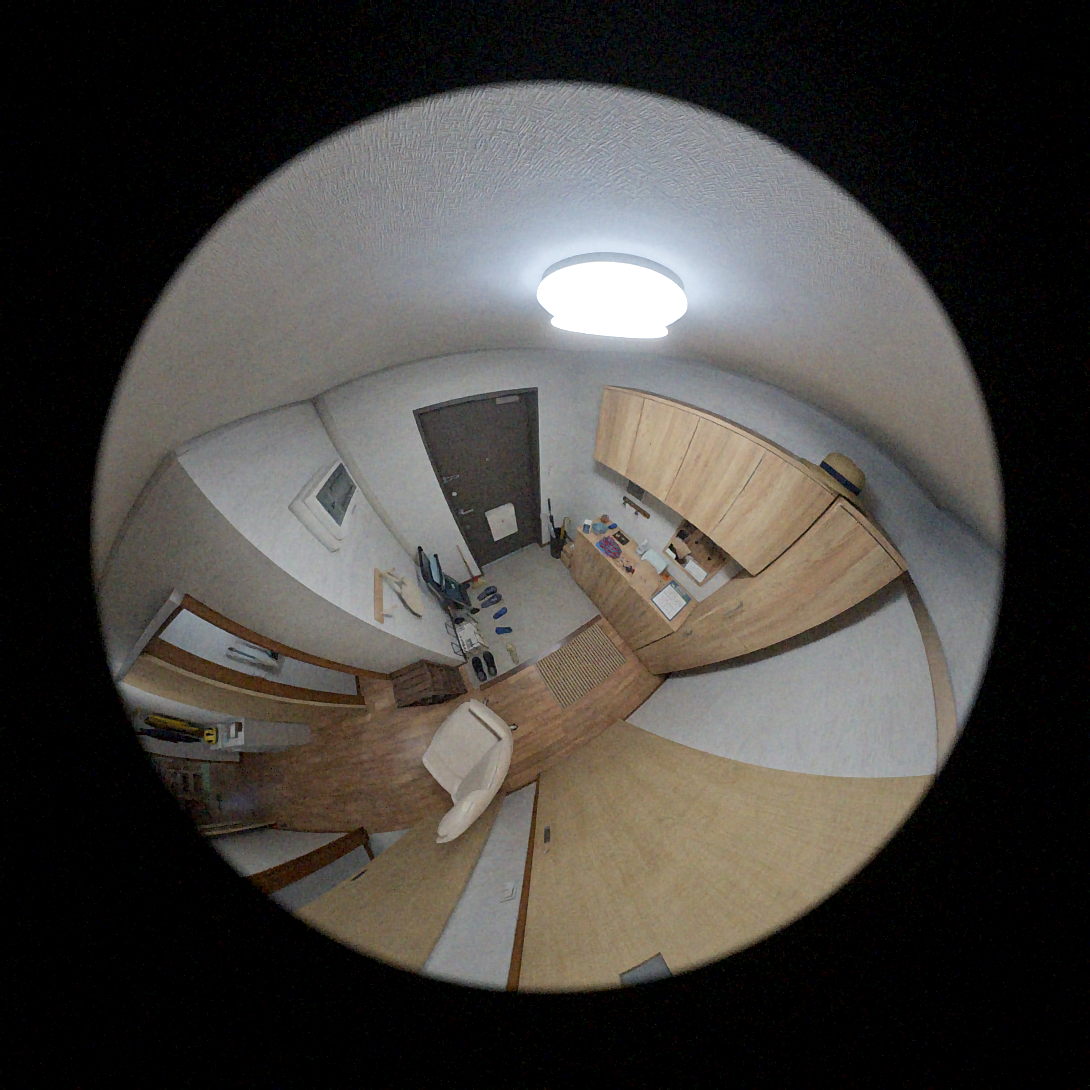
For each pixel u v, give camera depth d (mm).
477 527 2126
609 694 1545
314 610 448
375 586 849
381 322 192
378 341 285
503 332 544
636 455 995
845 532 220
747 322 133
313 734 739
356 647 703
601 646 1894
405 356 588
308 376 246
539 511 2316
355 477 964
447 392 1002
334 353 217
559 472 2075
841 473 218
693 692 972
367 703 1242
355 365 400
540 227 58
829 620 344
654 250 69
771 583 509
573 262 113
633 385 1048
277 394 201
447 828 229
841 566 241
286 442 366
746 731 362
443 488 1452
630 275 106
